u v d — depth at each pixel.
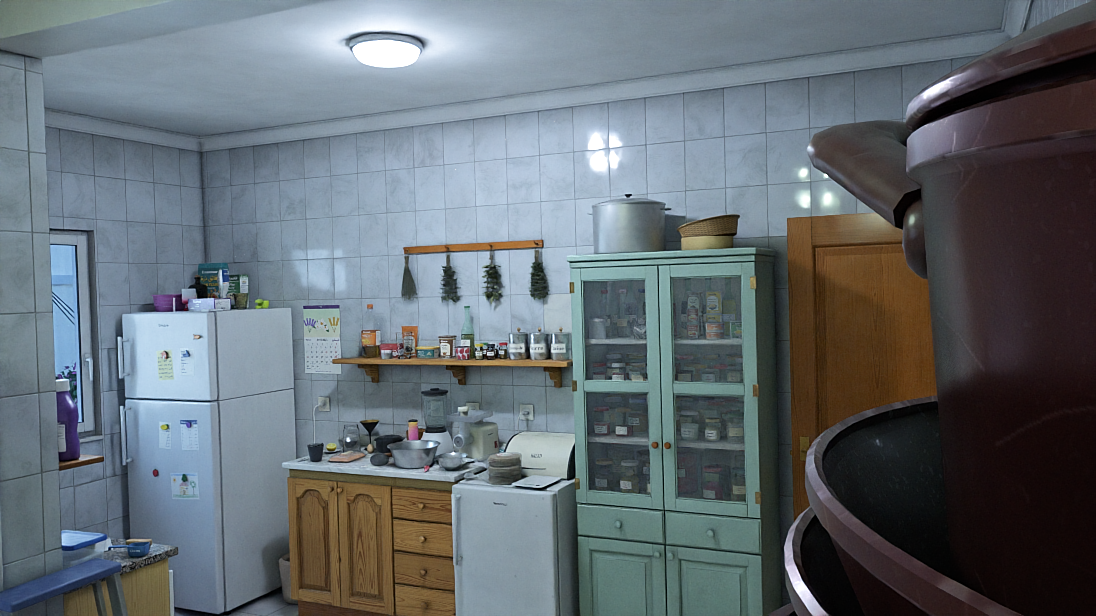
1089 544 0.112
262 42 3.574
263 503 5.133
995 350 0.127
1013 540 0.128
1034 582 0.124
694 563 3.921
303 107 4.833
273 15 3.234
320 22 3.330
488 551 4.161
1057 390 0.114
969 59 3.789
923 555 0.203
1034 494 0.121
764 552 3.841
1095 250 0.106
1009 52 0.113
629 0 3.169
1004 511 0.129
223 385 4.869
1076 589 0.115
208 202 5.707
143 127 5.245
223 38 3.506
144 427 5.011
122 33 2.492
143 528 5.039
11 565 2.631
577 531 4.269
